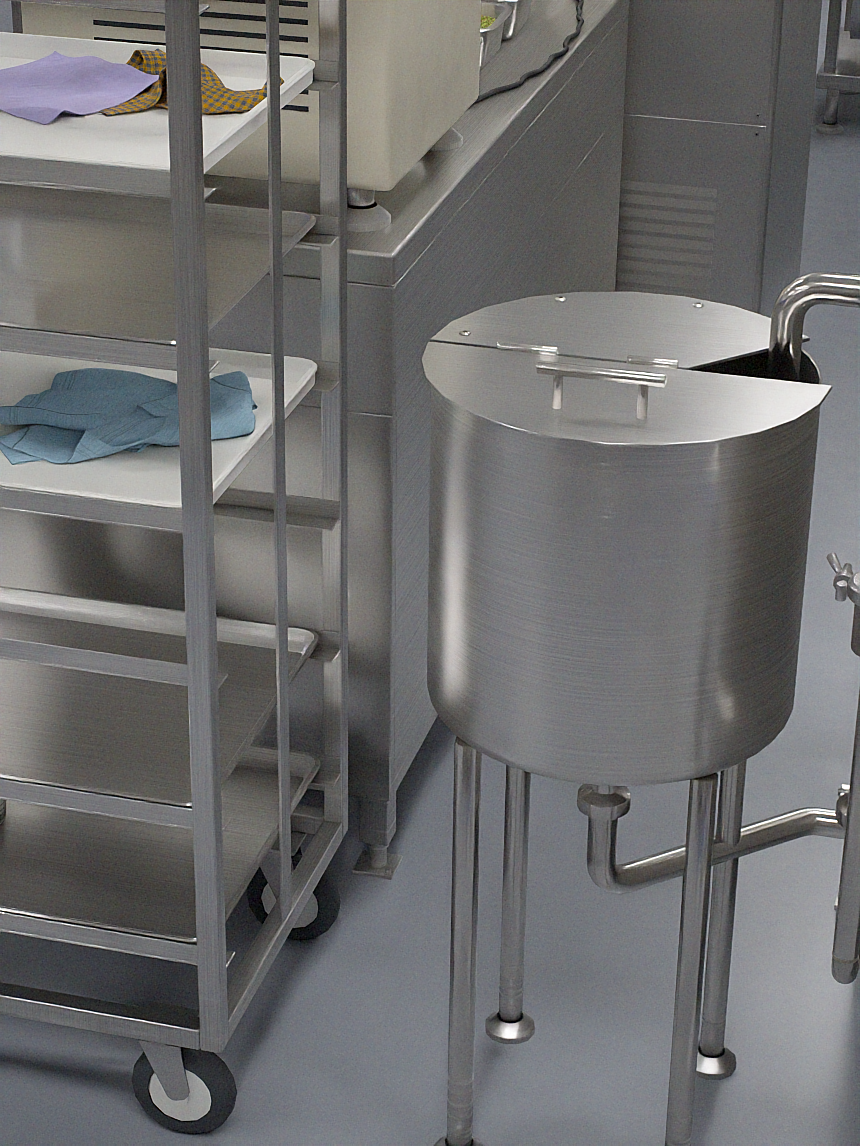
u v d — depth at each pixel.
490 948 3.098
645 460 2.256
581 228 3.911
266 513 2.866
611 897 3.204
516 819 2.805
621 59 4.059
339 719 2.976
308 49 2.821
